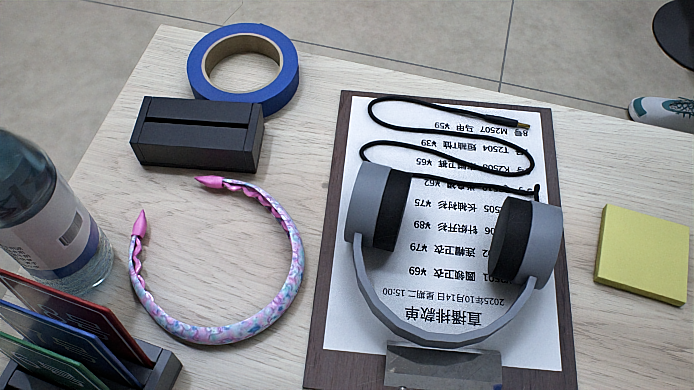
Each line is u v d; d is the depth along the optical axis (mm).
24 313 347
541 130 586
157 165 559
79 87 1579
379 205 465
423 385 456
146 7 1737
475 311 490
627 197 552
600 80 1618
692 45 1676
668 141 586
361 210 467
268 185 553
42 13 1722
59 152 1471
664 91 1603
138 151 541
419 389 457
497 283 503
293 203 544
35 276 456
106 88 1578
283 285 480
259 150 565
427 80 621
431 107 598
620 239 518
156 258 514
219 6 1742
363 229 472
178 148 531
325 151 574
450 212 537
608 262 506
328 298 494
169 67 626
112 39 1670
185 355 472
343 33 1692
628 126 595
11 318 375
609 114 1558
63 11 1727
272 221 534
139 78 617
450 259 513
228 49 627
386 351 465
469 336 440
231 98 573
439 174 557
